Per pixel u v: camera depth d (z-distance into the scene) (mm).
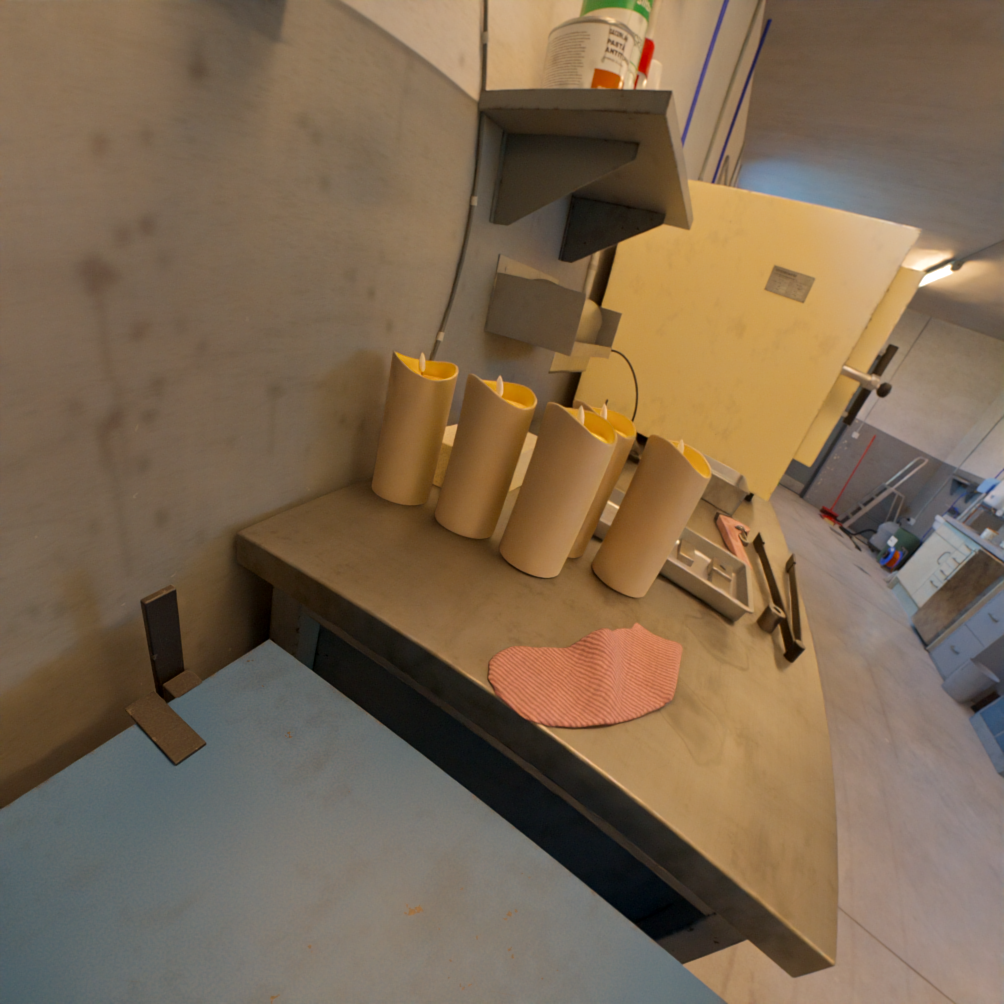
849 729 1276
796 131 970
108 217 232
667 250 604
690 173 877
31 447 308
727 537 565
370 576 439
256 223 295
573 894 269
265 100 220
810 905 192
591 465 349
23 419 291
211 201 262
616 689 327
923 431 2375
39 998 233
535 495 402
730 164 1277
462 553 475
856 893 805
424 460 501
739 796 261
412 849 302
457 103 295
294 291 363
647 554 395
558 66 238
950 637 1536
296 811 324
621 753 297
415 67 246
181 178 238
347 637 487
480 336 605
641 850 279
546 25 260
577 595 433
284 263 337
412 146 312
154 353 324
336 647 578
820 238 373
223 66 187
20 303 238
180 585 504
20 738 466
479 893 277
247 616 624
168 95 188
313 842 308
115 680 519
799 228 390
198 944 261
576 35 206
